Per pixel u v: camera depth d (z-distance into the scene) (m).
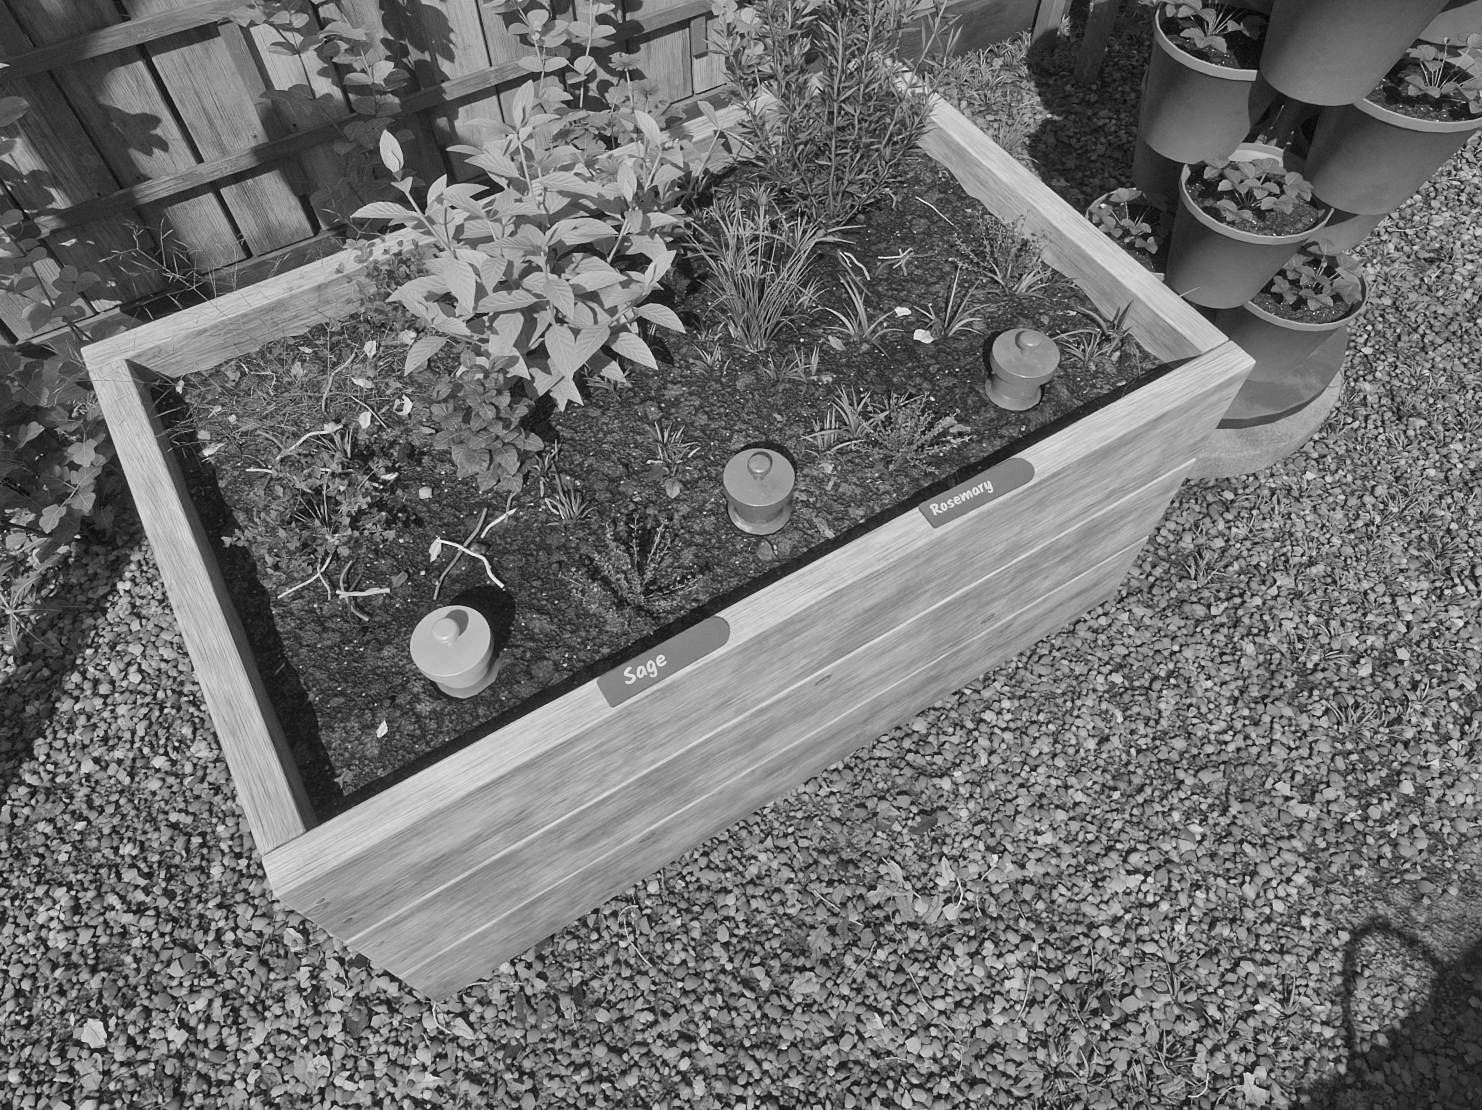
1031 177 1.293
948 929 1.309
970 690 1.478
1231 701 1.474
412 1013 1.251
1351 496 1.654
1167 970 1.271
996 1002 1.251
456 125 1.774
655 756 1.036
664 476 1.114
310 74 1.582
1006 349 1.129
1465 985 1.265
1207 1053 1.221
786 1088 1.213
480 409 1.010
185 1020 1.259
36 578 1.544
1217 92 1.298
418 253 1.164
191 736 1.452
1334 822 1.373
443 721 0.958
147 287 1.694
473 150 0.999
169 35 1.443
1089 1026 1.247
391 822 0.853
